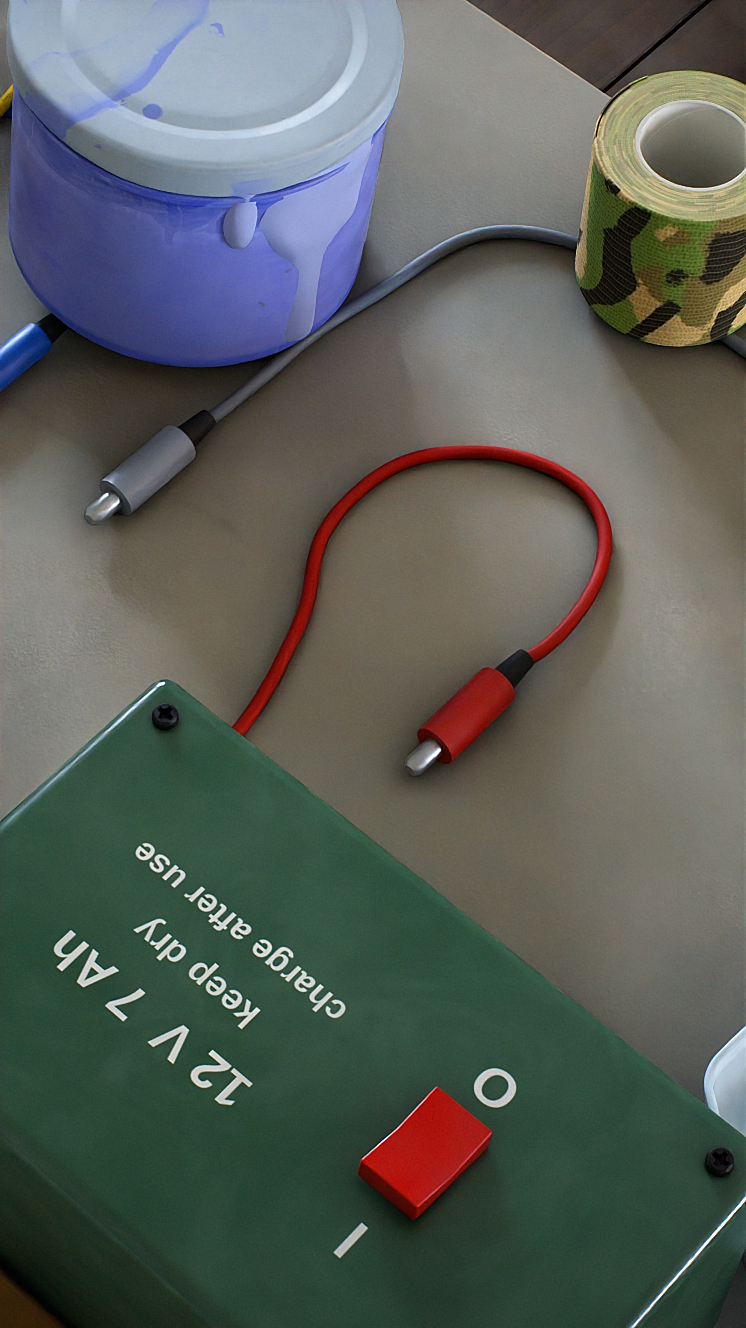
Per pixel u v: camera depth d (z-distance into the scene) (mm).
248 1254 561
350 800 730
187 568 763
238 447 783
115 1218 564
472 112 846
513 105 848
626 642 757
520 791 733
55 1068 579
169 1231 563
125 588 759
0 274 809
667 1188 571
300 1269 560
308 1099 578
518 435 788
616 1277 562
